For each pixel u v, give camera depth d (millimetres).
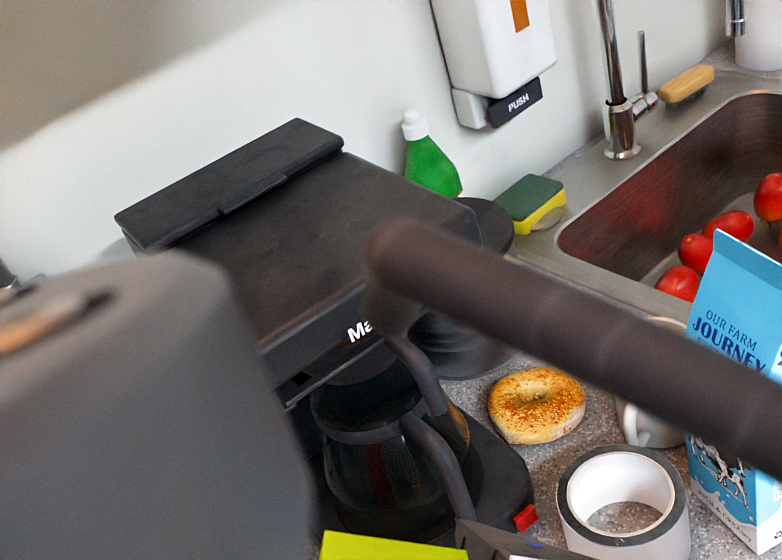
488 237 859
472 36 954
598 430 800
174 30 808
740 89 1249
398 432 647
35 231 787
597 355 52
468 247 58
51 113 761
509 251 859
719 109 1228
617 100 1138
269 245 604
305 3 886
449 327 862
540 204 1090
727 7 925
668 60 1314
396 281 60
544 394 827
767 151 1275
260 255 596
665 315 897
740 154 1285
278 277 566
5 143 745
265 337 515
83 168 796
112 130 801
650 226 1201
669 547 634
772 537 648
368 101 978
